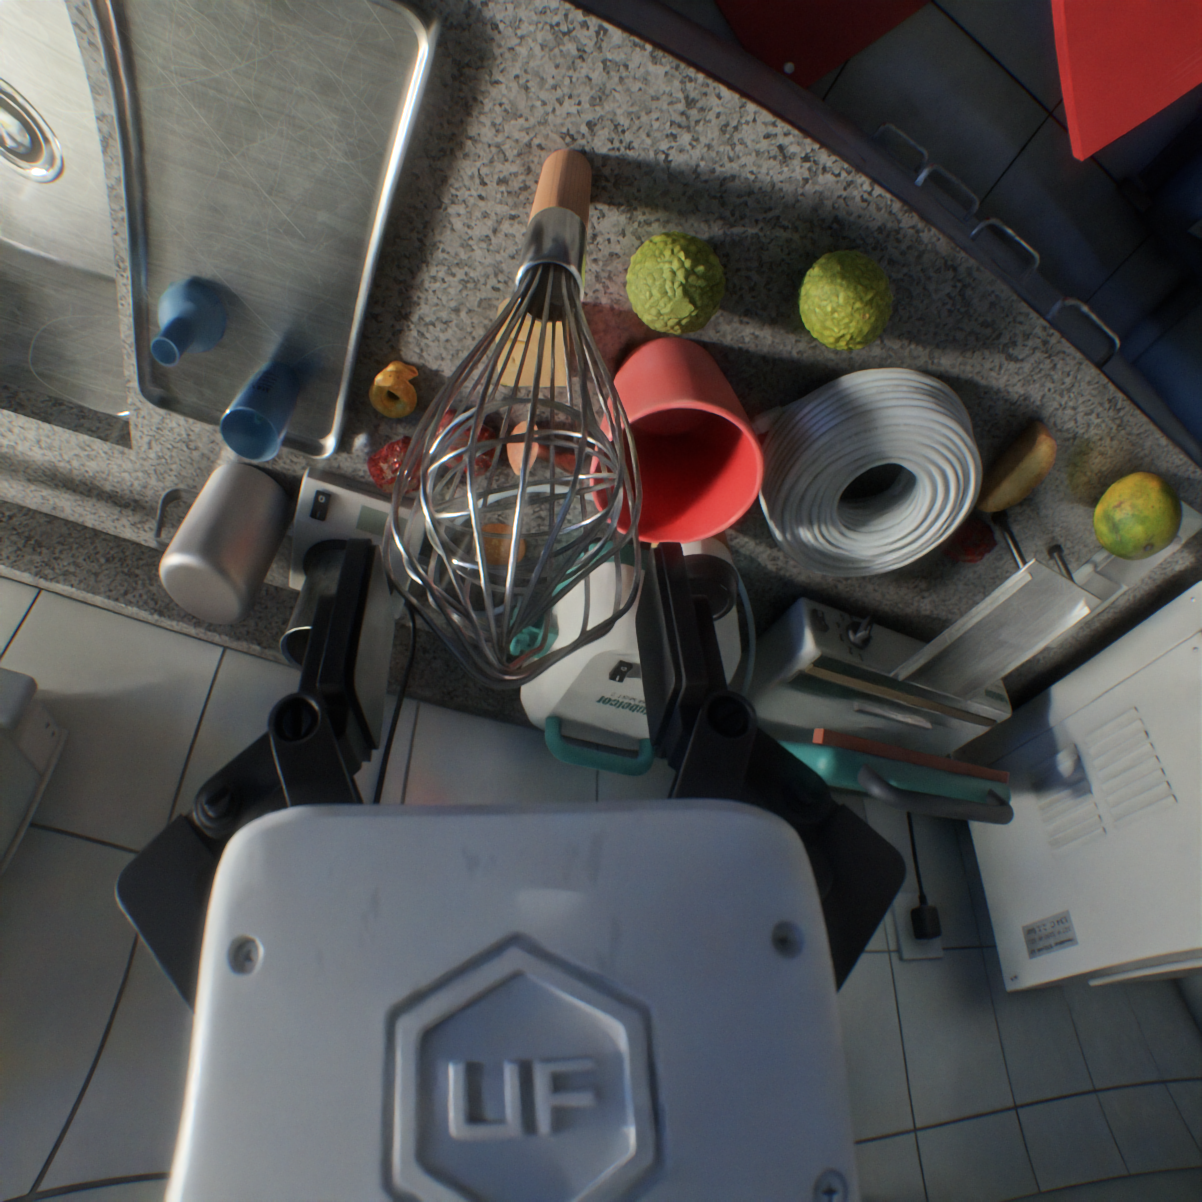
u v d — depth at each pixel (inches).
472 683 25.82
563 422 18.64
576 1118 2.88
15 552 19.25
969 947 30.45
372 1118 2.72
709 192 13.64
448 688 25.20
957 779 23.92
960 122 39.60
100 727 18.49
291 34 10.51
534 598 24.71
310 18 10.33
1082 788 26.29
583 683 21.91
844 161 12.93
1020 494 19.37
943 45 35.88
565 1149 2.77
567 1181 2.68
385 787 22.48
